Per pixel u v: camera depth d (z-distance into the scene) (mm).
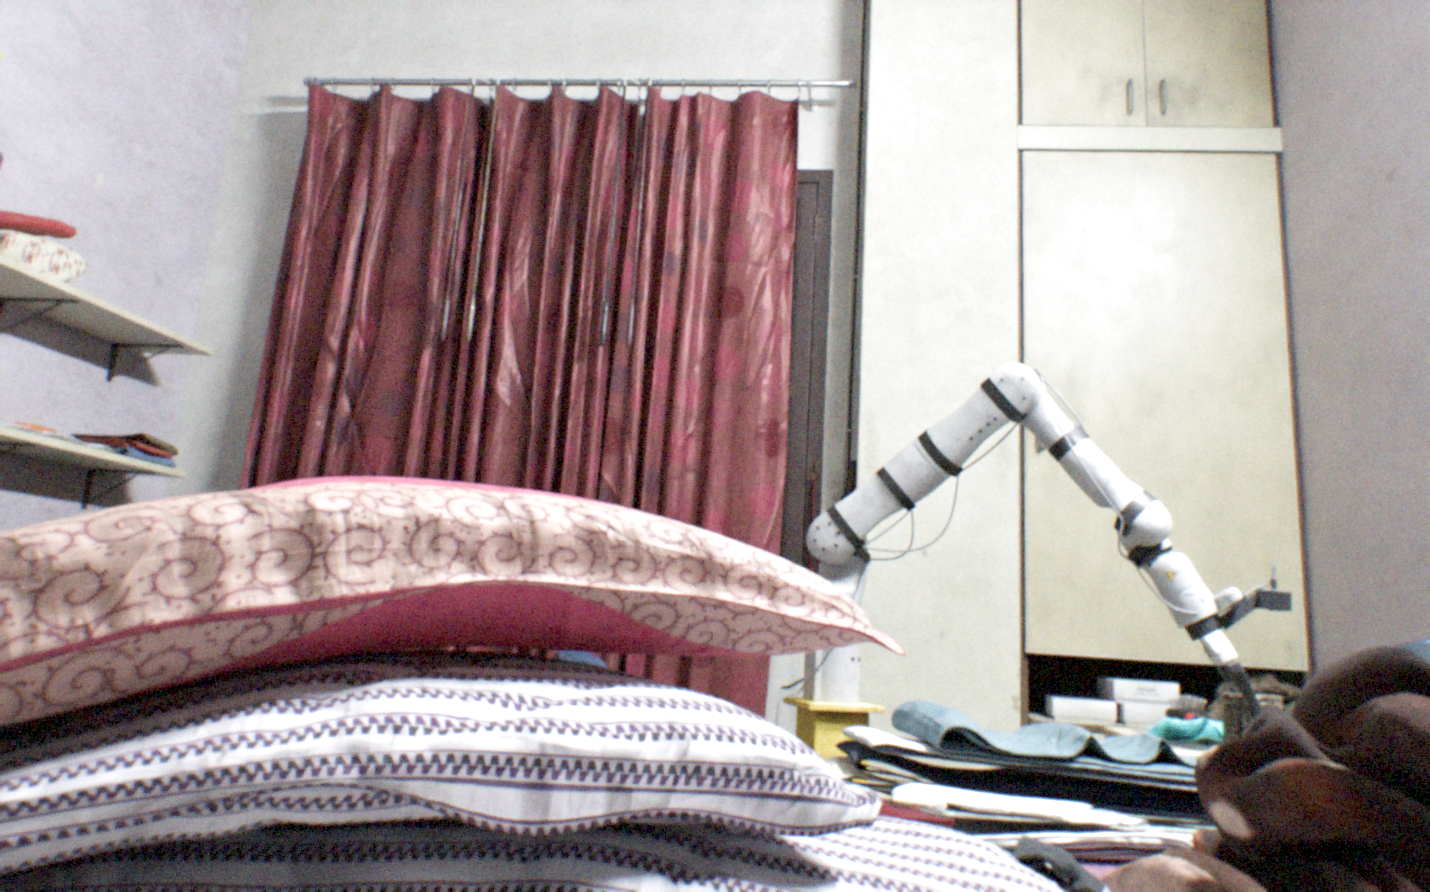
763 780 637
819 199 3723
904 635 3176
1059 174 3460
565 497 731
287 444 3619
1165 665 3614
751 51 3892
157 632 567
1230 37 3507
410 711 594
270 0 4166
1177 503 3181
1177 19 3542
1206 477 3190
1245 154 3410
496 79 3821
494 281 3623
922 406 3331
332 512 609
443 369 3591
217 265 3920
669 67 3912
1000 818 1242
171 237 3724
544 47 3987
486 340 3573
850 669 2125
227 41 4014
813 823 635
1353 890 593
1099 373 3296
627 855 625
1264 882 657
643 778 614
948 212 3470
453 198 3749
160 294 3675
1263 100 3445
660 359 3510
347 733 566
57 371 3216
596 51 3960
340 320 3658
